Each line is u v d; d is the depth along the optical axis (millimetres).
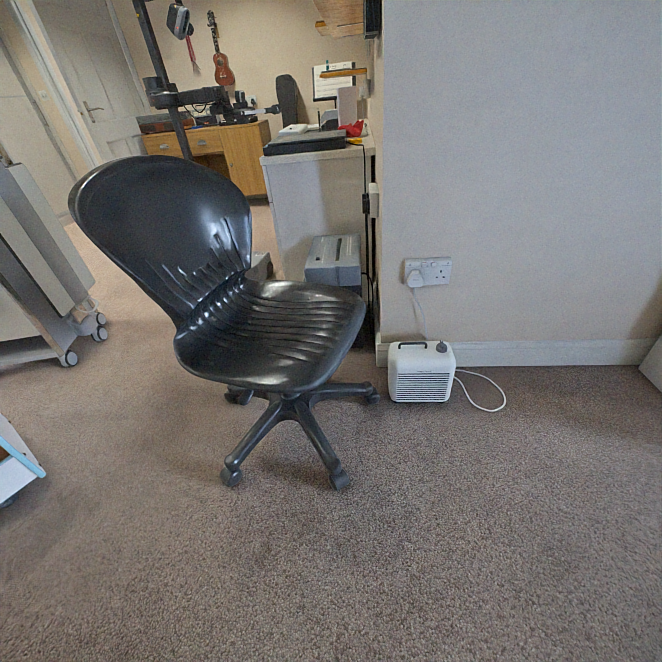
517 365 1279
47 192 3475
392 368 1076
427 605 725
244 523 903
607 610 691
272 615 737
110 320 1864
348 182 1400
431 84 774
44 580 837
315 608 740
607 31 694
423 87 779
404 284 1116
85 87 2633
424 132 835
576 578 738
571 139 819
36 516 976
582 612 692
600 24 688
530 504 872
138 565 844
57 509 987
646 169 846
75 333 1589
